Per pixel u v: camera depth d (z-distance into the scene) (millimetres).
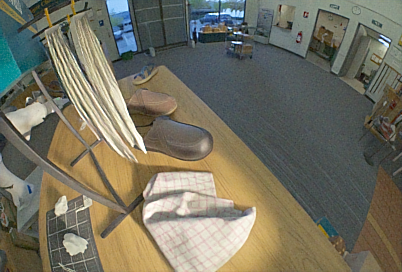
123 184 313
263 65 3018
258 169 349
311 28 3199
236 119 1657
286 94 2117
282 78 2564
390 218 616
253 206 286
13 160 1034
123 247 212
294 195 1035
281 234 238
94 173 325
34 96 257
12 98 922
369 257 162
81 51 89
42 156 84
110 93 140
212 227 234
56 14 1380
